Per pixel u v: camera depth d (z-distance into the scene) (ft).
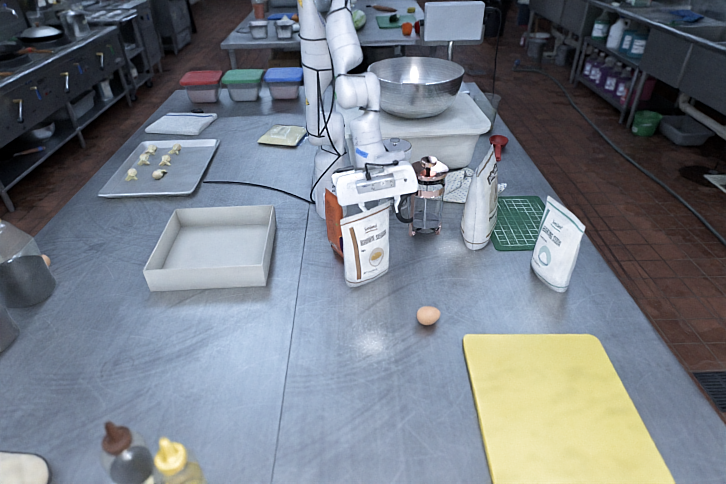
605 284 3.917
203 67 20.806
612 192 11.058
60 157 13.299
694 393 3.030
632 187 11.234
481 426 2.833
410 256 4.287
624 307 3.689
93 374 3.254
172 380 3.199
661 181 11.293
